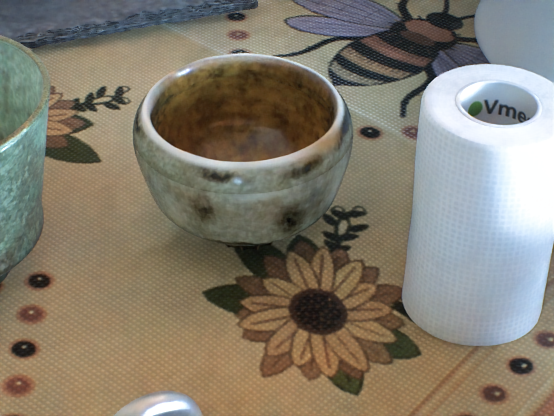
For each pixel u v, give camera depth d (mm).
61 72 532
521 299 398
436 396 392
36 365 402
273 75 449
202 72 447
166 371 401
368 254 444
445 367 401
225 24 561
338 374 400
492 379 397
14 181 392
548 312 420
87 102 515
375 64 536
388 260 441
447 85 385
